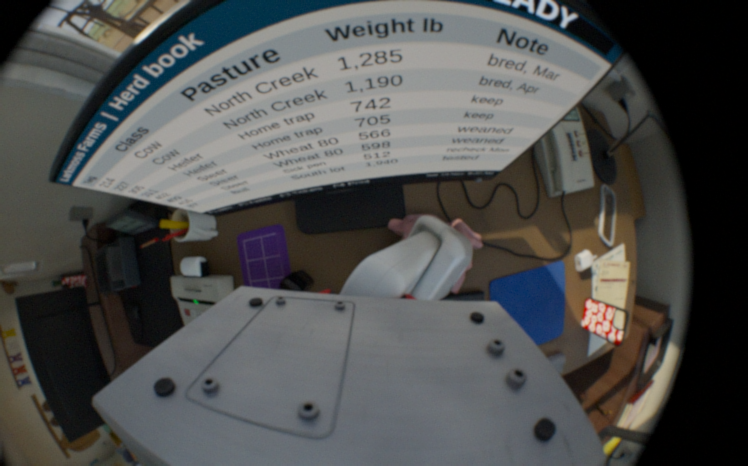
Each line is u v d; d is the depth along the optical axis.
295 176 0.280
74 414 0.452
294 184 0.309
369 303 0.092
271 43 0.079
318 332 0.073
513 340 0.056
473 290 0.393
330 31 0.074
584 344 0.290
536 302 0.344
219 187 0.282
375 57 0.092
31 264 0.910
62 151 0.093
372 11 0.059
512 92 0.093
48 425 0.869
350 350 0.063
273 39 0.077
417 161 0.243
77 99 0.162
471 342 0.060
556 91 0.068
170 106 0.109
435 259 0.196
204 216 0.509
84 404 0.533
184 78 0.089
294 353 0.062
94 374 0.655
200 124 0.141
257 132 0.169
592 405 0.386
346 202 0.441
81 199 0.503
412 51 0.084
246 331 0.073
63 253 0.976
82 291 0.711
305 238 0.485
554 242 0.322
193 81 0.094
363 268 0.124
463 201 0.385
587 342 0.285
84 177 0.148
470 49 0.070
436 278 0.195
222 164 0.217
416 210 0.415
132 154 0.149
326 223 0.457
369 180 0.311
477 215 0.379
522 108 0.106
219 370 0.053
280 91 0.121
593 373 0.464
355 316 0.082
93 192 0.508
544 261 0.335
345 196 0.441
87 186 0.168
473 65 0.082
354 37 0.078
